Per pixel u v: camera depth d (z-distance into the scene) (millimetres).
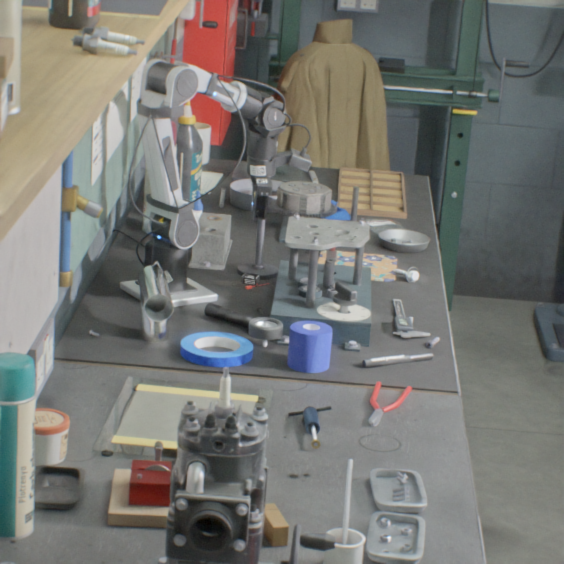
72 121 1482
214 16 4567
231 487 1778
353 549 2018
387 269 3284
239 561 1807
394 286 3194
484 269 6042
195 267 3215
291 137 4840
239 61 5839
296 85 4814
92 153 2838
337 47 4850
